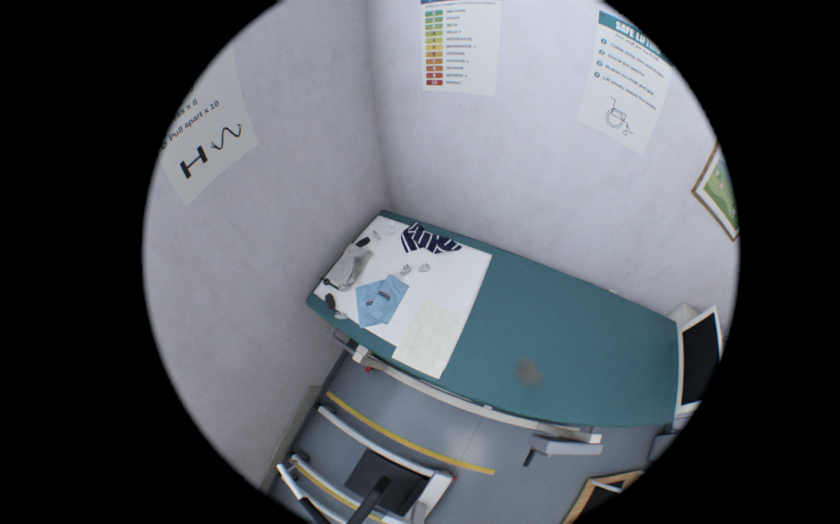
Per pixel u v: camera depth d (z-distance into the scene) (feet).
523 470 2.246
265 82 0.823
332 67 1.352
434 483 1.932
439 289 2.400
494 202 2.831
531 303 2.271
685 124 0.580
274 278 1.840
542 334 2.018
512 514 1.388
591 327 2.007
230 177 0.988
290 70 0.964
